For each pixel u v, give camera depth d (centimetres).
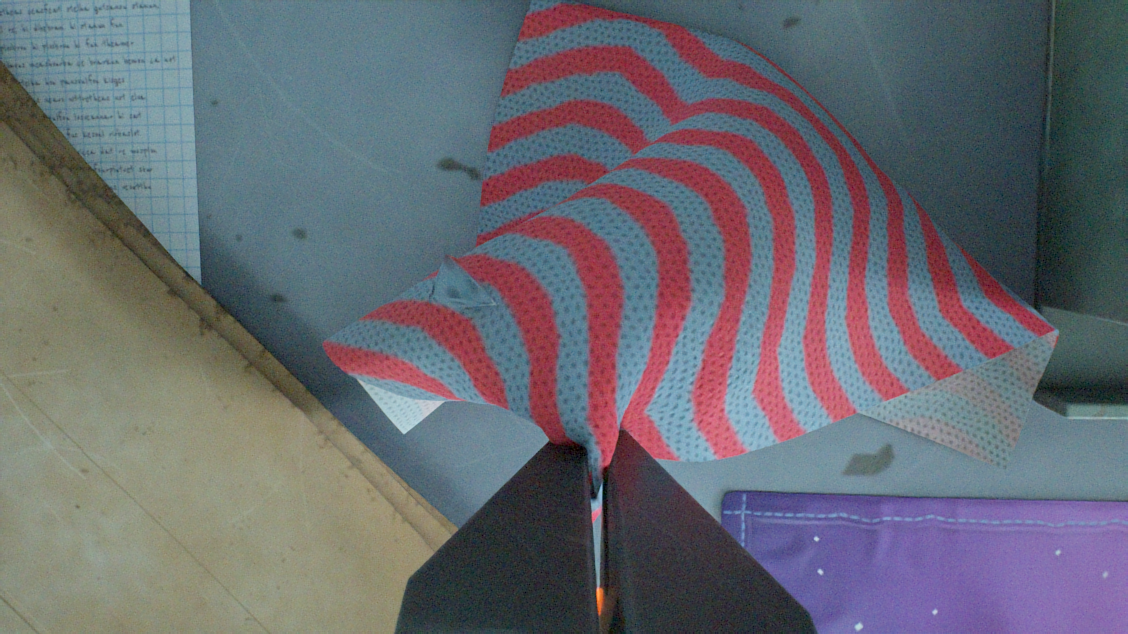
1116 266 17.2
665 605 11.3
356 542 21.8
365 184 22.7
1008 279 21.2
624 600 11.4
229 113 22.8
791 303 16.2
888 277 18.2
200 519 22.2
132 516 22.4
